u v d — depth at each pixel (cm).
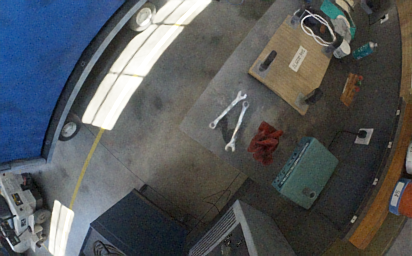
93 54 107.5
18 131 64.3
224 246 46.8
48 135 105.2
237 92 66.7
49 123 105.6
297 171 55.4
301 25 64.8
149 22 155.1
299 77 64.3
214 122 65.4
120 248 64.7
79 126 152.8
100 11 87.5
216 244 57.7
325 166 55.3
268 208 86.8
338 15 68.1
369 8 63.8
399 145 24.1
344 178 49.5
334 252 30.5
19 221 84.3
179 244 100.5
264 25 67.9
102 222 72.9
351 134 59.1
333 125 65.8
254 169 65.5
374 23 65.2
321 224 45.0
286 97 64.0
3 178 85.8
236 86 66.8
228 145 65.2
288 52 64.8
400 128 25.4
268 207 87.6
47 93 83.2
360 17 68.3
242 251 40.3
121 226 81.7
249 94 66.7
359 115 58.9
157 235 96.4
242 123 66.2
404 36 32.8
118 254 67.6
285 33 65.2
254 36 67.7
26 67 53.6
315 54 64.7
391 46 45.0
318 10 68.3
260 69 62.7
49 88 83.1
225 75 67.0
